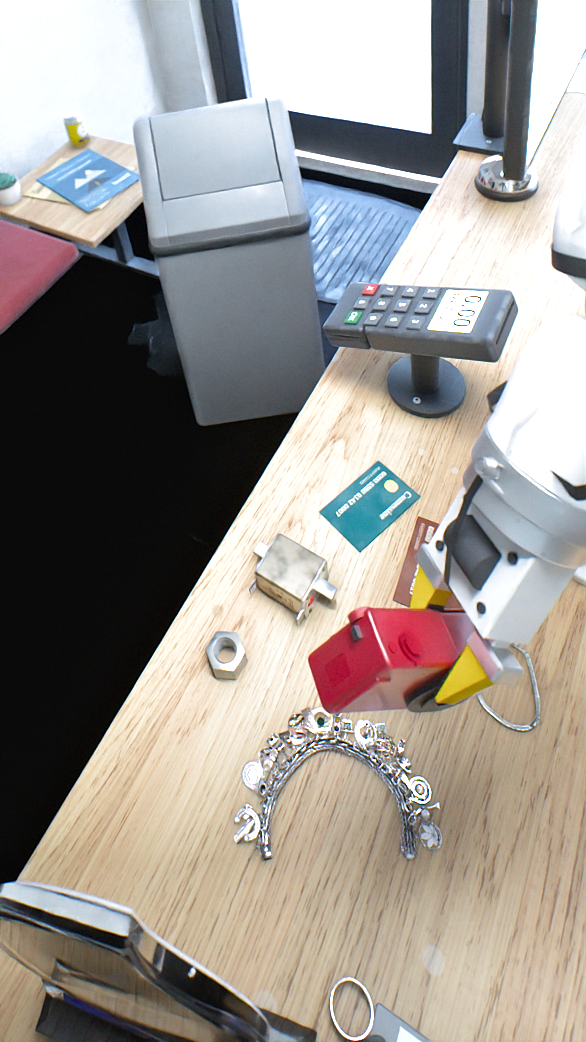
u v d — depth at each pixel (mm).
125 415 2071
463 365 864
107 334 2344
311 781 574
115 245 2561
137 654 1556
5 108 2425
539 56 865
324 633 658
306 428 833
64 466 1970
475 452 432
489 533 428
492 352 712
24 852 1323
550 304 914
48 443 2041
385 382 864
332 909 515
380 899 514
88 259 2674
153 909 531
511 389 420
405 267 1013
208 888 535
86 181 2317
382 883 521
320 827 551
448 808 547
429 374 817
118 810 582
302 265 1697
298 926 511
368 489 759
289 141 1654
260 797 572
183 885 539
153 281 2511
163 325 2331
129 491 1874
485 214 1071
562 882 505
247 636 667
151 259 2608
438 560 455
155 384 2142
